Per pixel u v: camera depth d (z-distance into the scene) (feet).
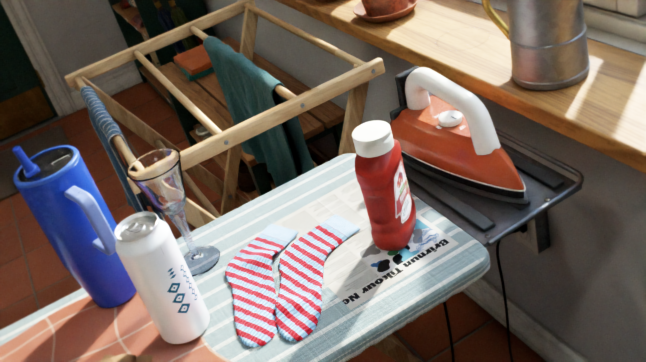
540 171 3.314
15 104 12.473
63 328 3.182
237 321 2.919
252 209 3.604
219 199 9.279
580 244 4.759
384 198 2.901
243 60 4.792
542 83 3.398
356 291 2.916
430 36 4.267
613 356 5.033
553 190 3.207
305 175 3.744
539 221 4.934
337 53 4.563
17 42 12.091
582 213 4.574
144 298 2.762
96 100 4.880
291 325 2.823
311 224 3.373
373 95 6.678
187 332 2.855
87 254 2.991
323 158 8.840
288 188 3.681
